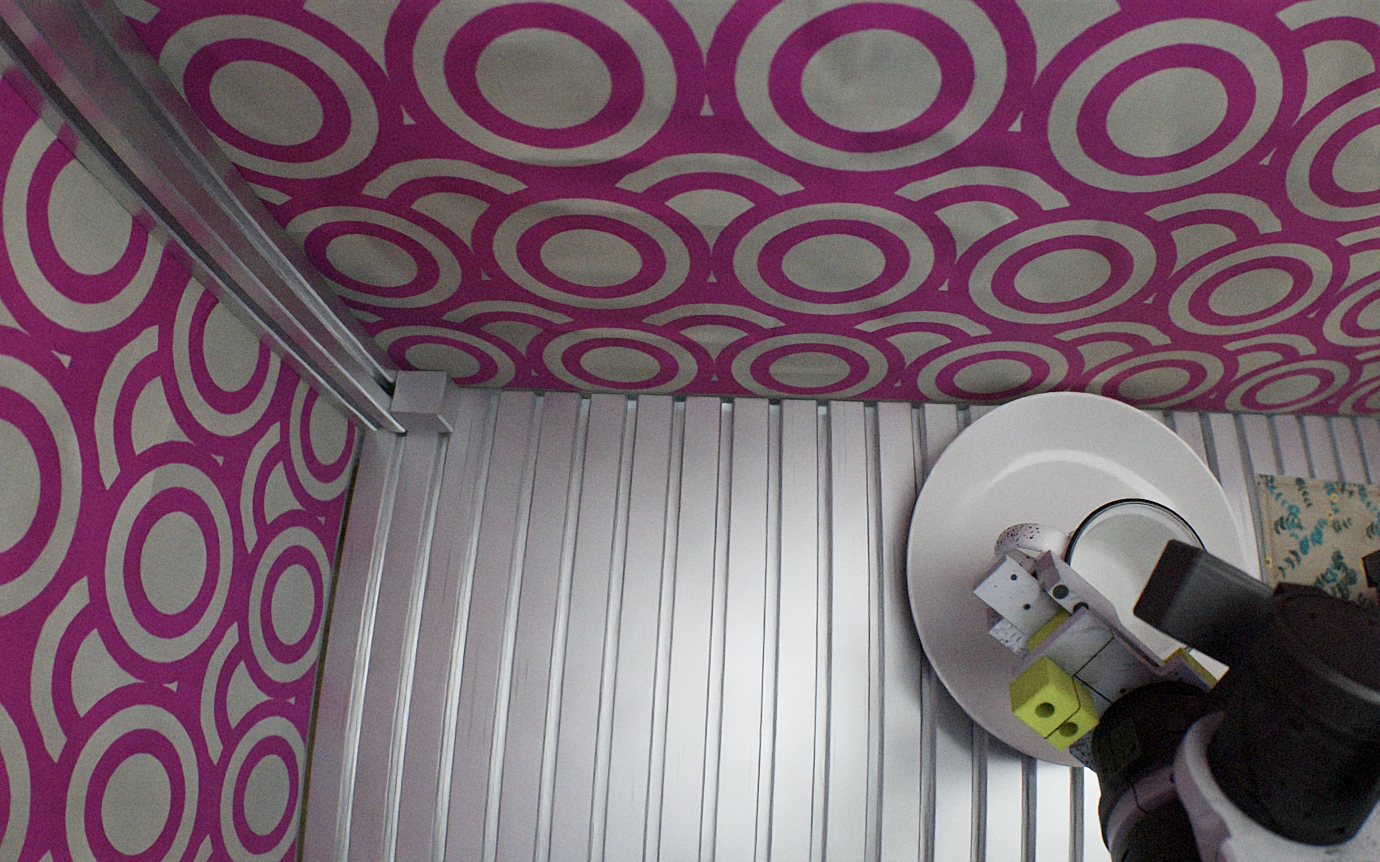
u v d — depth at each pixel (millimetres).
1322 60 223
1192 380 489
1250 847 142
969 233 362
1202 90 253
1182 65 244
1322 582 471
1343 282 354
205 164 313
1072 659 270
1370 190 281
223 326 391
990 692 454
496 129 315
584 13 256
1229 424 530
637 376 542
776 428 565
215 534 386
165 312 340
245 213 350
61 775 251
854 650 486
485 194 358
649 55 274
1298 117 253
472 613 509
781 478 538
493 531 532
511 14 256
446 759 480
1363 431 518
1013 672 282
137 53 253
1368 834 138
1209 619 205
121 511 310
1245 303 390
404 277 432
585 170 339
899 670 478
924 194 338
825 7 247
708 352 501
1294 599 172
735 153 323
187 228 319
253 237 369
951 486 506
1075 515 502
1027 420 516
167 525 344
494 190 355
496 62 279
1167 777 212
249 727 407
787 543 518
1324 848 137
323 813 454
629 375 541
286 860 428
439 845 456
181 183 296
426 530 543
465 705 484
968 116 289
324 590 511
